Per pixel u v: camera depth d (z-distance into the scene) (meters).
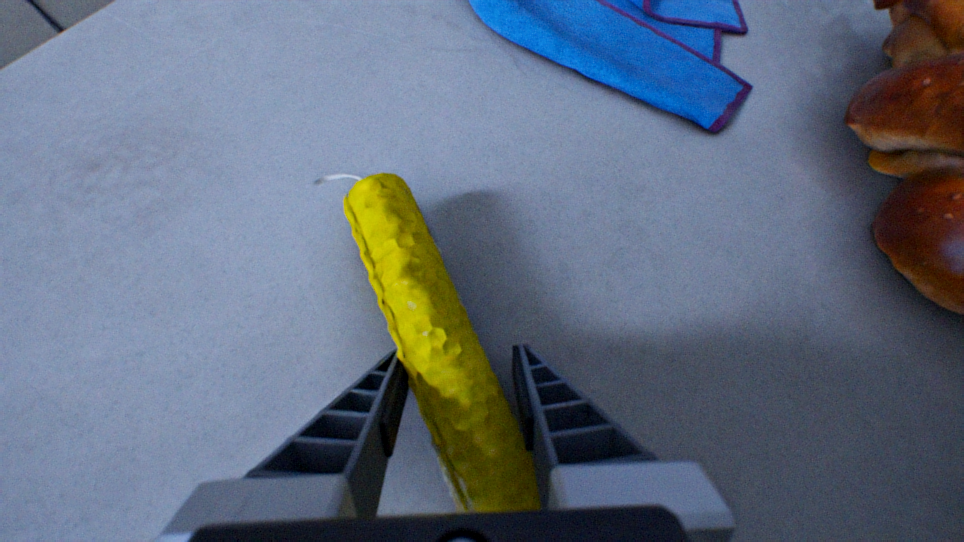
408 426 0.119
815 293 0.150
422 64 0.191
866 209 0.171
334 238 0.146
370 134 0.169
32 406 0.114
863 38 0.228
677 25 0.216
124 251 0.138
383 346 0.129
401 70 0.188
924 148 0.149
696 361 0.135
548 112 0.183
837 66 0.214
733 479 0.119
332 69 0.185
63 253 0.136
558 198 0.161
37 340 0.123
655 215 0.161
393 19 0.205
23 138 0.155
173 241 0.141
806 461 0.123
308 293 0.136
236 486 0.061
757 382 0.133
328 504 0.058
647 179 0.169
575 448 0.077
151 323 0.127
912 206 0.145
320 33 0.196
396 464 0.115
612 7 0.216
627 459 0.068
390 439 0.089
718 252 0.155
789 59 0.214
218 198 0.150
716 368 0.134
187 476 0.110
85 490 0.107
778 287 0.150
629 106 0.189
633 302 0.143
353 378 0.124
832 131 0.191
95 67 0.175
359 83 0.182
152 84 0.173
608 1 0.221
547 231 0.154
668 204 0.164
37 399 0.115
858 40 0.227
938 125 0.139
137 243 0.139
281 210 0.149
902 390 0.136
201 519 0.056
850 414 0.131
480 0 0.200
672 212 0.162
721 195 0.168
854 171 0.180
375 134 0.169
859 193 0.175
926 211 0.139
